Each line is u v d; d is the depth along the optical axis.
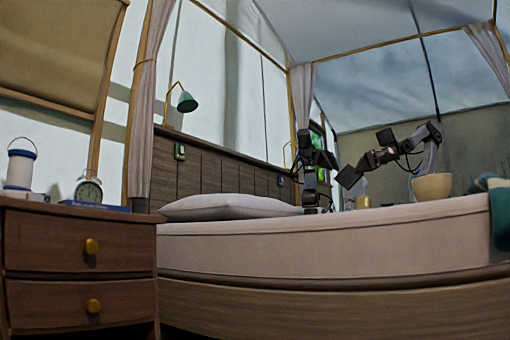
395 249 0.652
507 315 0.418
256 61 2.562
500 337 0.412
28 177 0.677
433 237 0.602
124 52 1.425
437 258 0.586
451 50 2.436
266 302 0.783
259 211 1.230
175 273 1.051
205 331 0.882
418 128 1.277
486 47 1.690
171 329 1.423
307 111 2.585
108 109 1.324
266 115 2.529
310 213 1.375
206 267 0.971
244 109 2.290
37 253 0.513
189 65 1.841
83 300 0.577
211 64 2.025
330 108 3.602
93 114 1.200
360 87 3.208
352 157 3.723
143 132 1.199
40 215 0.537
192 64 1.869
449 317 0.506
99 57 1.211
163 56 1.663
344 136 3.832
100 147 1.264
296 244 0.807
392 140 1.142
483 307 0.462
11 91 0.883
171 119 1.652
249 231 0.902
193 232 1.031
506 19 1.865
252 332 0.788
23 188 0.651
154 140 1.403
